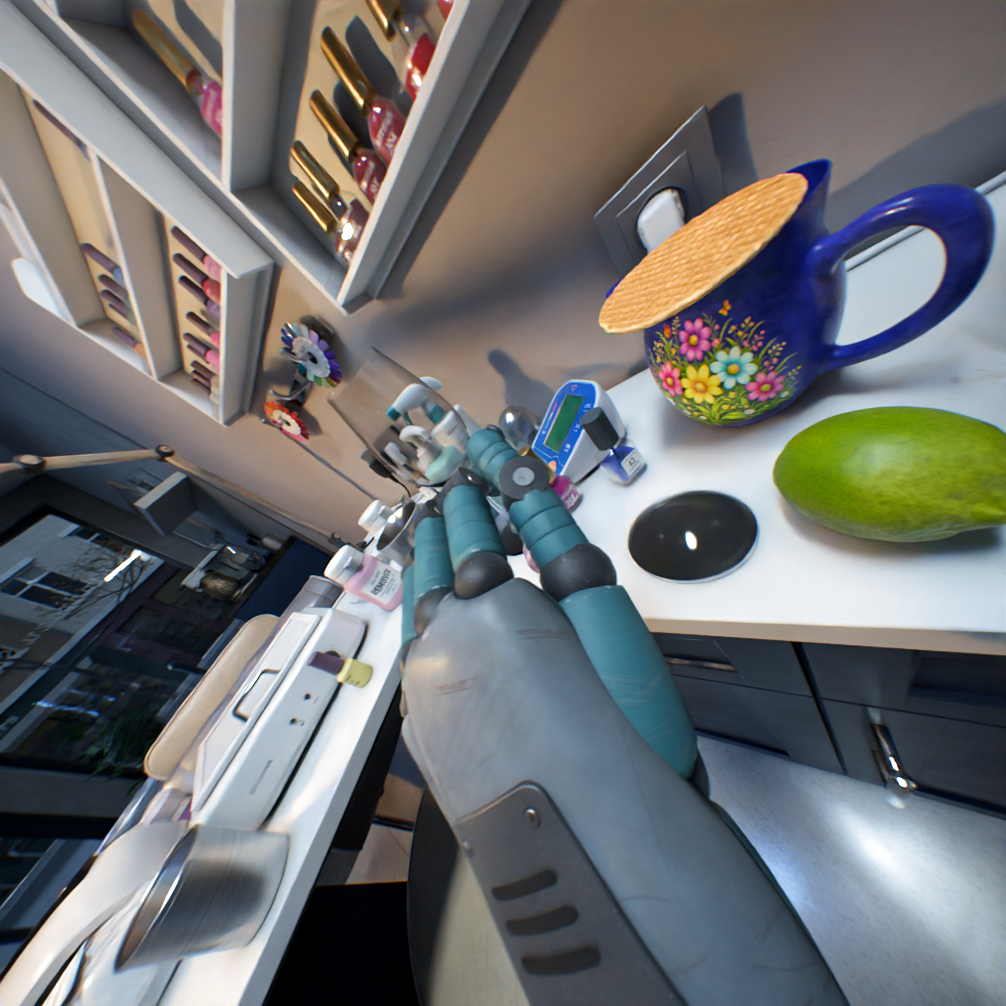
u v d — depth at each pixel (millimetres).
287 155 299
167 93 273
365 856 1064
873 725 237
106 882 375
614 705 57
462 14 178
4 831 1925
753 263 138
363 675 357
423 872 445
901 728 228
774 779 553
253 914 240
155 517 1297
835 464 117
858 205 227
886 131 200
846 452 115
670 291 151
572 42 209
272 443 809
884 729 233
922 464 100
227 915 230
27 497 2257
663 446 257
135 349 568
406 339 435
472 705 62
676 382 196
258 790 320
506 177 272
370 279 366
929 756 265
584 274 311
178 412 832
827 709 245
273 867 260
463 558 79
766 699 274
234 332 462
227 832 261
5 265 569
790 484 135
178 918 214
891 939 406
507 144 256
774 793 544
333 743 333
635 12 194
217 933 226
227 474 1106
